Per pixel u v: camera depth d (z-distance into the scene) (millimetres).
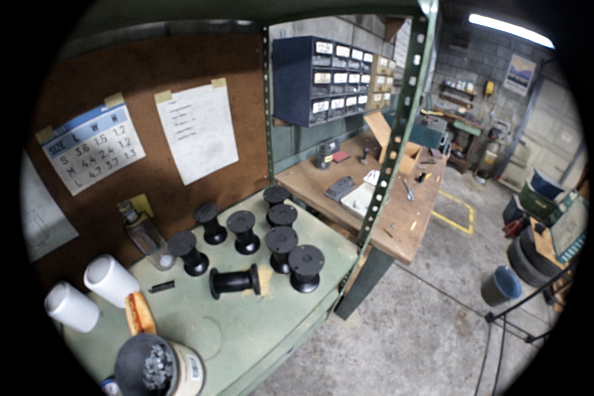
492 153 2206
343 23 643
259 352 306
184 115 395
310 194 678
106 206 315
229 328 340
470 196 2116
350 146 1038
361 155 953
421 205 647
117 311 300
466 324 876
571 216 732
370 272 639
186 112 395
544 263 833
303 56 439
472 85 2202
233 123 515
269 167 711
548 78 1195
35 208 165
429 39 203
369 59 616
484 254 1345
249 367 277
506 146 2222
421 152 1055
